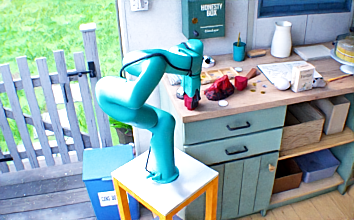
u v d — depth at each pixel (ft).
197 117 5.133
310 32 7.113
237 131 5.552
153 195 4.593
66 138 11.271
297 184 7.135
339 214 6.952
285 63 6.368
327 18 7.038
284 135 6.194
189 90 4.911
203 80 5.802
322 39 7.283
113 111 3.742
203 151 5.585
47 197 7.668
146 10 6.025
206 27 6.018
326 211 7.059
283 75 5.969
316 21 7.009
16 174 8.312
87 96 7.557
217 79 5.865
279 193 7.102
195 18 5.878
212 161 5.751
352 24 7.252
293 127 6.152
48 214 7.233
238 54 6.451
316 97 5.548
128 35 6.178
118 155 6.793
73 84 14.403
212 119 5.298
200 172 4.945
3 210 7.279
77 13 22.858
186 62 4.142
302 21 6.926
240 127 5.371
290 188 7.139
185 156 5.249
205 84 5.835
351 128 6.821
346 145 7.061
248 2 6.422
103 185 6.408
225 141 5.595
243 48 6.398
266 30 6.828
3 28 21.086
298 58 6.624
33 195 7.740
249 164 6.020
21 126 7.499
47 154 8.052
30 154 7.930
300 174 6.979
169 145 4.530
